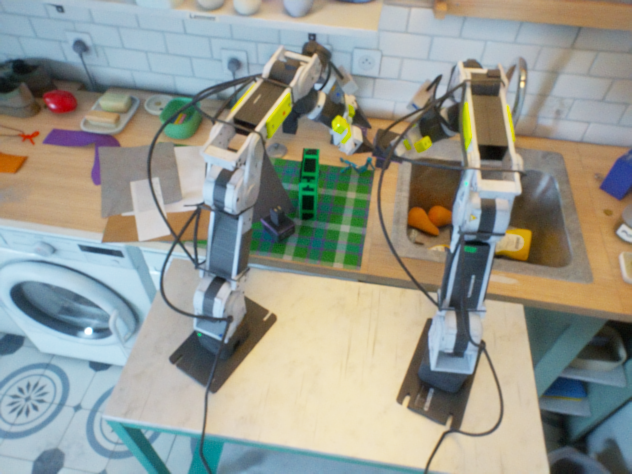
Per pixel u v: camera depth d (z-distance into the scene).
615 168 1.357
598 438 1.736
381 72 1.504
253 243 1.261
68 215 1.315
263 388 0.972
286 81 0.878
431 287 1.199
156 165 1.446
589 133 1.537
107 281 1.492
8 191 1.370
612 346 1.541
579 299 1.167
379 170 1.459
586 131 1.536
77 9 1.529
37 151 1.486
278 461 1.458
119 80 1.701
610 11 1.253
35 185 1.388
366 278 1.219
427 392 0.963
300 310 1.093
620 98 1.437
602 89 1.426
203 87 1.660
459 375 0.919
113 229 1.278
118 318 1.562
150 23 1.519
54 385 1.932
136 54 1.611
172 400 0.954
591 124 1.514
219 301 0.891
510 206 0.774
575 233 1.303
